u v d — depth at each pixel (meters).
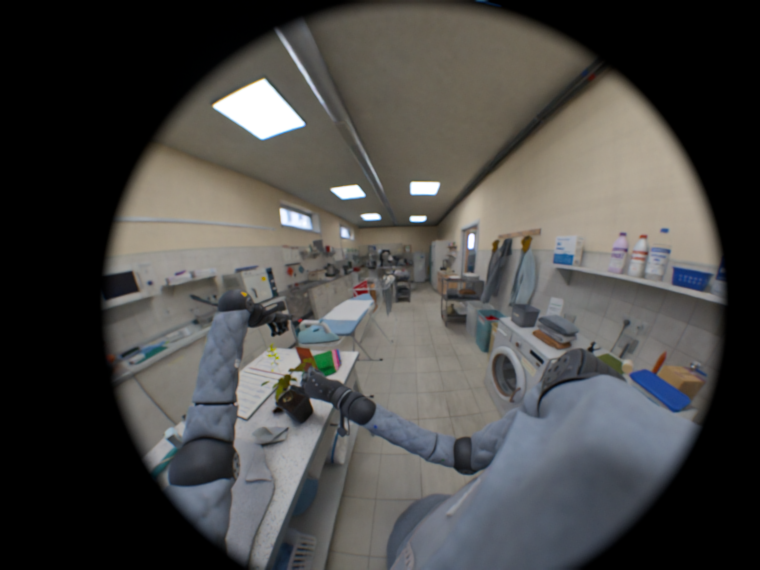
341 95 0.738
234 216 1.416
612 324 0.678
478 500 0.080
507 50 0.360
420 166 2.051
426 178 2.465
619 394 0.078
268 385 0.506
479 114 0.971
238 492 0.166
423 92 0.782
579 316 0.940
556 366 0.201
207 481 0.069
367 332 2.731
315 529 0.355
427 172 2.242
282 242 2.432
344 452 0.736
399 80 0.667
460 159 1.808
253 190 1.617
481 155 1.654
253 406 0.400
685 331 0.275
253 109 0.582
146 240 0.505
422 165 2.021
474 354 2.064
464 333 2.645
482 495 0.083
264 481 0.211
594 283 0.805
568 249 0.891
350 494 0.638
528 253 1.394
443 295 2.995
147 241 0.515
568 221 0.952
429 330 2.786
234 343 0.197
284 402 0.375
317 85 0.504
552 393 0.151
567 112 0.609
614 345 0.645
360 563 0.311
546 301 1.297
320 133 1.130
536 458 0.094
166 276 0.725
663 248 0.315
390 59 0.495
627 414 0.058
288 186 2.116
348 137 1.069
